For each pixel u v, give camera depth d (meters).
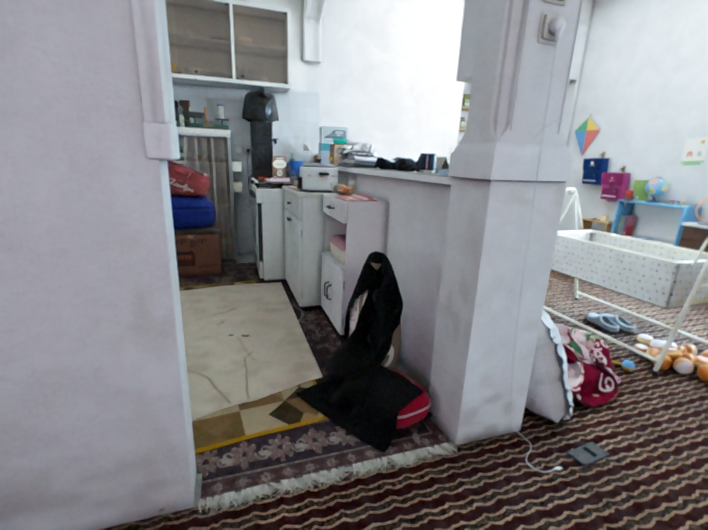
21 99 0.783
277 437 1.479
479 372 1.407
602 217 4.639
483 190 1.234
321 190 2.541
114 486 1.077
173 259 1.032
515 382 1.483
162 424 1.072
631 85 4.421
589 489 1.297
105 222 0.892
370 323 1.712
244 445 1.432
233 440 1.451
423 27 4.226
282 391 1.767
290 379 1.858
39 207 0.843
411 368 1.955
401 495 1.247
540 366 1.532
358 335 1.691
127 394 1.018
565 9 1.115
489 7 1.162
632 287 2.202
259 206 3.118
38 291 0.887
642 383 1.957
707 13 3.700
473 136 1.269
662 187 4.004
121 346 0.979
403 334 2.027
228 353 2.083
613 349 2.318
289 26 3.543
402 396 1.514
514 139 1.181
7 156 0.801
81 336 0.943
